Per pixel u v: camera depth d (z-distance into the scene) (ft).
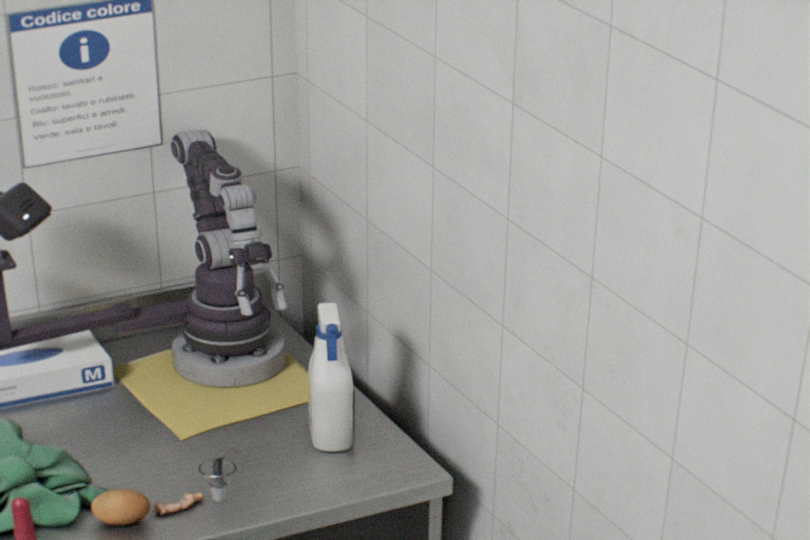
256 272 10.301
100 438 9.213
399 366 9.648
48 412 9.432
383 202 9.253
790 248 6.379
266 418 9.402
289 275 10.463
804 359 6.484
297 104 9.870
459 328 8.889
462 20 8.001
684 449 7.371
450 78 8.252
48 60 9.083
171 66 9.415
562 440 8.275
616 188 7.282
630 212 7.240
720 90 6.481
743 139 6.443
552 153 7.646
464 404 9.078
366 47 8.925
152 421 9.365
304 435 9.258
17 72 9.045
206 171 9.184
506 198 8.108
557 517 8.529
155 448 9.136
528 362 8.357
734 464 7.073
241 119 9.770
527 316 8.242
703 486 7.318
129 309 9.541
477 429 9.026
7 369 9.465
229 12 9.390
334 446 9.089
